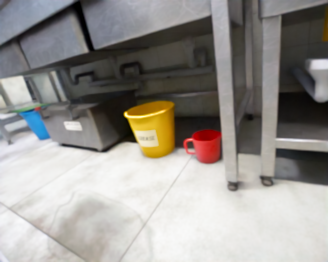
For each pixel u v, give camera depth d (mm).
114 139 1070
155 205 583
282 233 424
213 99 1222
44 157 1125
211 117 1269
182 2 471
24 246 518
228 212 507
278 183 575
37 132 1436
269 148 519
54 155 1127
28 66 1003
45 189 782
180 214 531
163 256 424
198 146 727
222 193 580
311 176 577
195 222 496
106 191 695
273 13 385
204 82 1203
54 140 1238
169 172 742
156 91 1418
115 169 839
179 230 481
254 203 520
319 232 410
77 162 977
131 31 578
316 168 606
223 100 471
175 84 1313
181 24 508
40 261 465
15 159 1180
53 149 1230
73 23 688
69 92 1980
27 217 633
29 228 581
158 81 1372
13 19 774
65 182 807
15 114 1769
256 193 553
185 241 449
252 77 995
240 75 1078
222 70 442
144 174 760
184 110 1366
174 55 1226
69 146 1230
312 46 868
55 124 1137
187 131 1111
